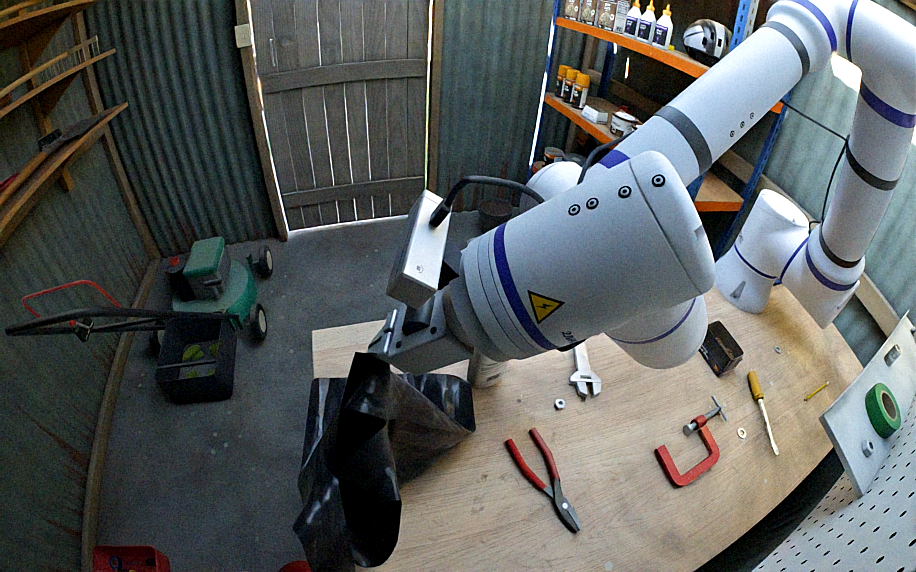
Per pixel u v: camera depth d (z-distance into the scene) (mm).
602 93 1818
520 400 625
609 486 515
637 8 1000
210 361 1406
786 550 196
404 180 2302
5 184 626
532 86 2018
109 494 1097
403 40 1687
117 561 892
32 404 841
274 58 1573
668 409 609
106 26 1053
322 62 1667
